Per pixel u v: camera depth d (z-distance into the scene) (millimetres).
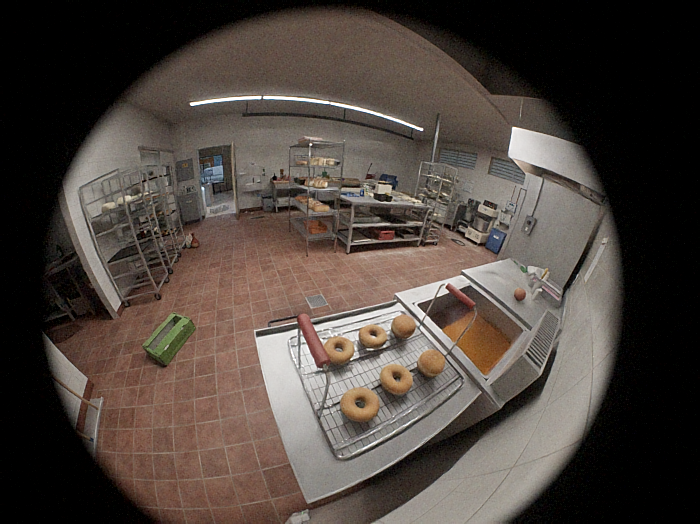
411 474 549
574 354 251
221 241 3335
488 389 431
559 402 182
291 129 4210
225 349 1500
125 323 1490
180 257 2791
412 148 5840
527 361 329
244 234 3630
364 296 2238
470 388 448
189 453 768
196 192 4059
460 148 4374
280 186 4546
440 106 2185
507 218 3863
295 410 383
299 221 3441
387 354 545
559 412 158
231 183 9466
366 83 1952
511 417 361
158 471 582
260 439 967
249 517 541
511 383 371
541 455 115
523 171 1654
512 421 330
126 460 522
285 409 382
